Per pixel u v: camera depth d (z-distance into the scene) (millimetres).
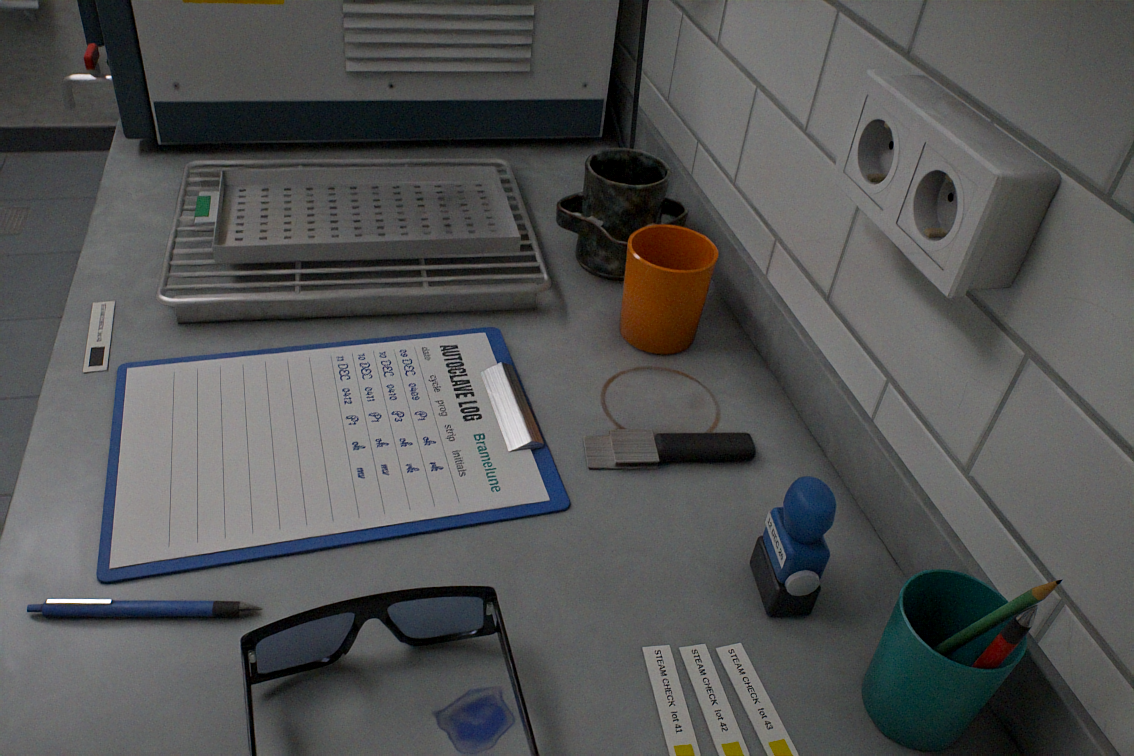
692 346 856
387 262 919
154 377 746
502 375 778
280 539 629
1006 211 509
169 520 633
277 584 605
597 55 1095
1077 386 506
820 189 747
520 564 637
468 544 647
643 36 952
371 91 1057
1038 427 537
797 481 589
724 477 724
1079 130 492
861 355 709
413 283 894
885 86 581
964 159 515
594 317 878
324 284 831
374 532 644
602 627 603
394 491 674
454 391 768
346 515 651
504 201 954
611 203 876
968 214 516
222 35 981
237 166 994
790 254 803
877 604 639
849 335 723
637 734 546
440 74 1064
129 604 572
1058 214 510
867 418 702
